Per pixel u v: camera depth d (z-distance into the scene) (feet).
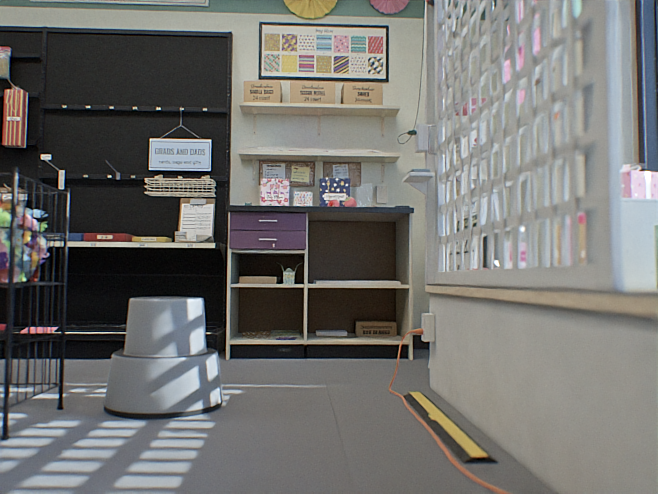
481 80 6.829
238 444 5.740
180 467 5.032
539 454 4.813
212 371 7.222
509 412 5.502
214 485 4.603
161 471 4.925
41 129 13.175
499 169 6.118
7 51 13.026
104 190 13.204
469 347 6.803
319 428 6.375
